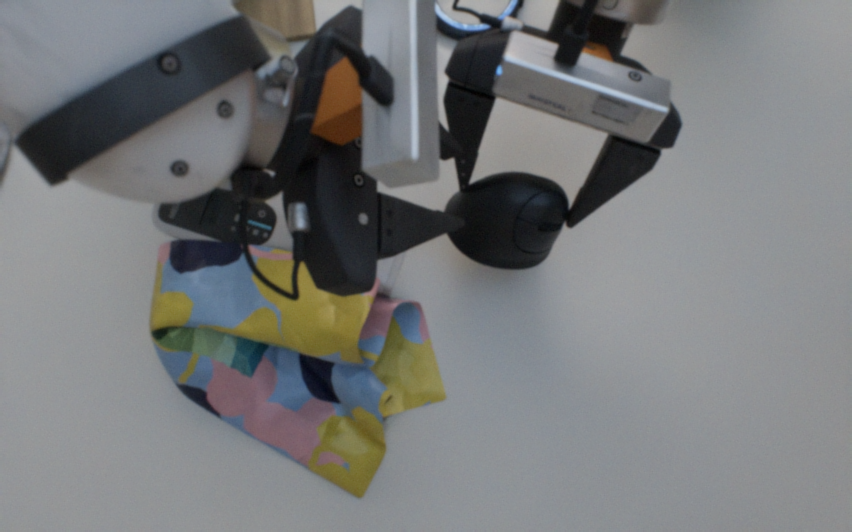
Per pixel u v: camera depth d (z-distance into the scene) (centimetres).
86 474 49.7
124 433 50.0
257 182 23.8
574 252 50.5
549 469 48.2
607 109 29.0
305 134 19.0
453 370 49.6
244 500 48.9
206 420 49.9
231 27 16.0
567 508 47.8
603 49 32.2
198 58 15.3
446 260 50.9
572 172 51.5
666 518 47.4
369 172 22.0
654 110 28.3
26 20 13.2
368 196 29.0
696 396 48.5
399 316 50.0
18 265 52.4
